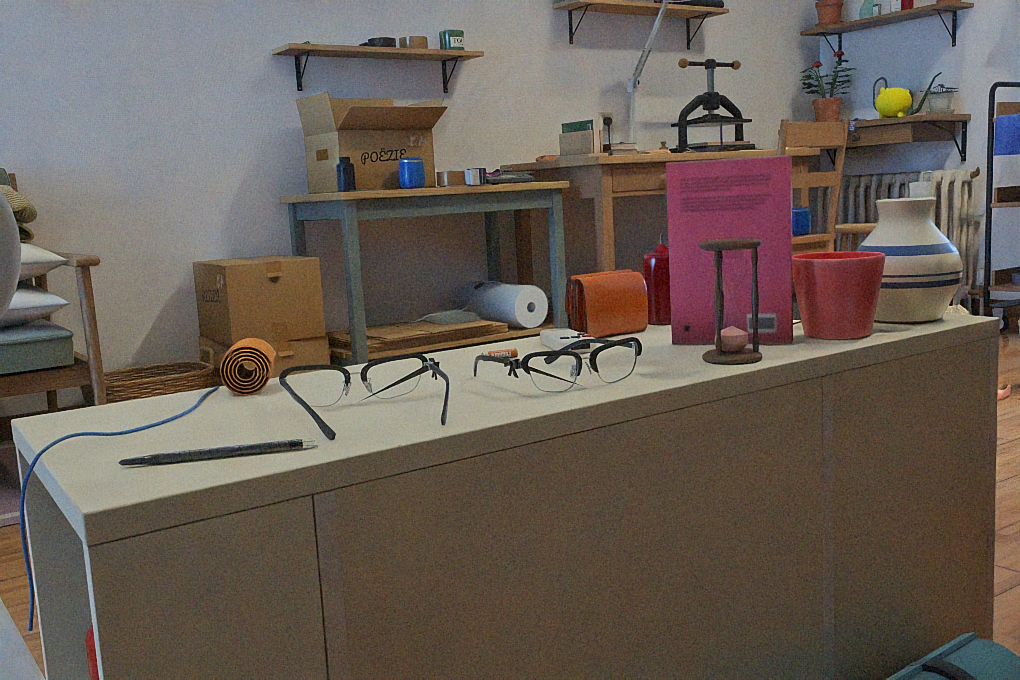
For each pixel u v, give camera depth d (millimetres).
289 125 3477
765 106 4843
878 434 1148
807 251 3559
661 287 1354
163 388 2984
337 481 757
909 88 4658
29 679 229
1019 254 4337
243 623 725
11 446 2947
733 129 4734
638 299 1295
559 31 4099
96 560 661
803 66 4971
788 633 1089
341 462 757
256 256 3455
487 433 832
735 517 1022
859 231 4124
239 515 715
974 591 1300
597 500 911
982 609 1315
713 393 984
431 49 3599
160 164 3242
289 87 3464
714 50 4611
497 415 870
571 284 1280
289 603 744
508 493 852
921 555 1222
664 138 4488
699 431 979
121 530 669
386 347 3250
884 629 1192
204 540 702
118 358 3226
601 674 935
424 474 802
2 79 2963
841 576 1134
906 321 1253
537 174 3841
